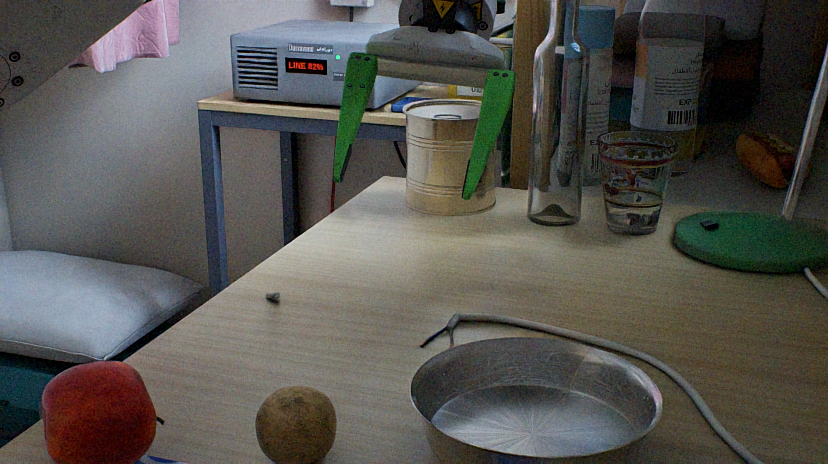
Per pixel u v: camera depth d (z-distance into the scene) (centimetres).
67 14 60.9
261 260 244.6
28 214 264.5
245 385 68.5
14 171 261.6
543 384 66.0
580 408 63.1
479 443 59.0
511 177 118.1
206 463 59.0
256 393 67.4
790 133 151.5
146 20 209.3
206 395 67.1
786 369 71.2
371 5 213.5
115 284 224.6
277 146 233.4
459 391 64.6
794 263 88.9
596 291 85.1
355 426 63.2
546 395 64.8
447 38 73.1
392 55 73.4
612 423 61.4
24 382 213.7
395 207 107.7
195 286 238.1
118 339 210.4
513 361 66.0
